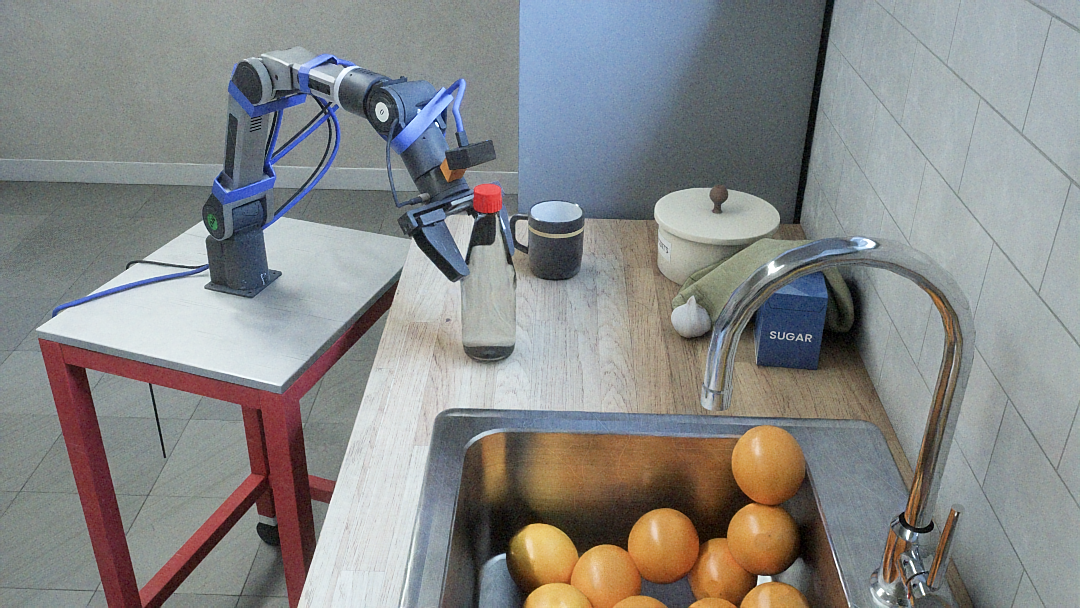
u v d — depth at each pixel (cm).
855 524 103.0
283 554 157.6
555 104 159.0
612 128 160.7
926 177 109.0
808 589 106.4
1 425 266.0
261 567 223.1
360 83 126.3
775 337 126.4
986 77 94.3
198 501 241.5
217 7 370.5
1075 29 78.1
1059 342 79.3
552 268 146.1
